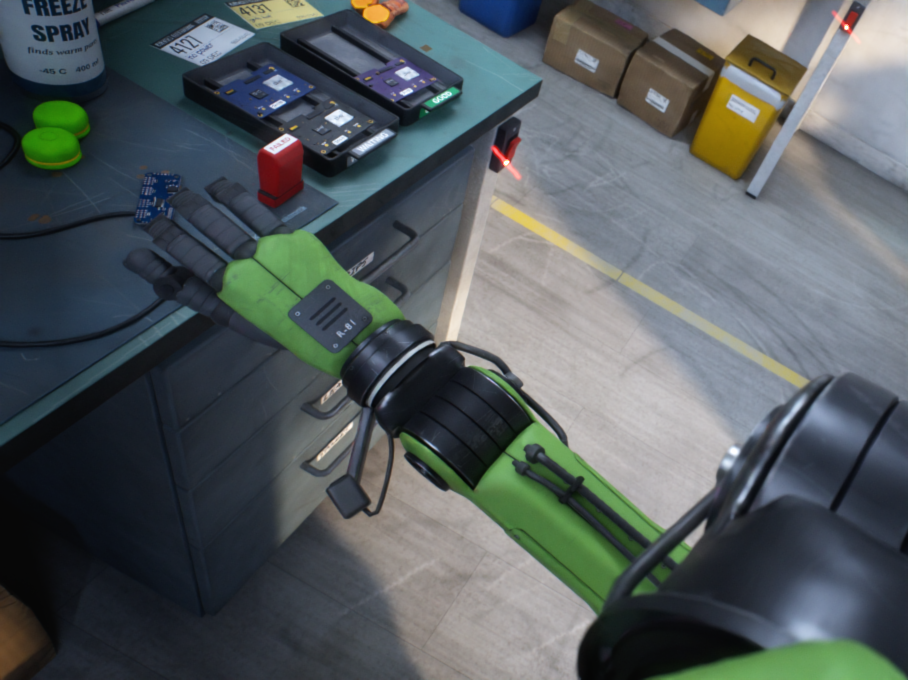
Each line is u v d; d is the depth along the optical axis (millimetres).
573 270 1796
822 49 2593
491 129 979
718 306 1921
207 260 448
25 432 469
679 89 2260
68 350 508
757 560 175
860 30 2512
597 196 2025
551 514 473
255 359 735
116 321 534
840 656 125
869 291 2245
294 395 860
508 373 517
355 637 1096
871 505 197
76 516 928
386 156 762
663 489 1482
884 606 161
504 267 1712
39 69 611
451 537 1250
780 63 2239
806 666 124
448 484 470
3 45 600
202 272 446
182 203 462
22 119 616
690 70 2313
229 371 702
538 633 1203
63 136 594
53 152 585
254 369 748
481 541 1266
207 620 1037
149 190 613
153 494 784
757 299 2004
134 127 656
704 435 1617
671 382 1681
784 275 2127
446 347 499
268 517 987
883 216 2592
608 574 479
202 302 457
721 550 185
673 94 2277
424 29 944
